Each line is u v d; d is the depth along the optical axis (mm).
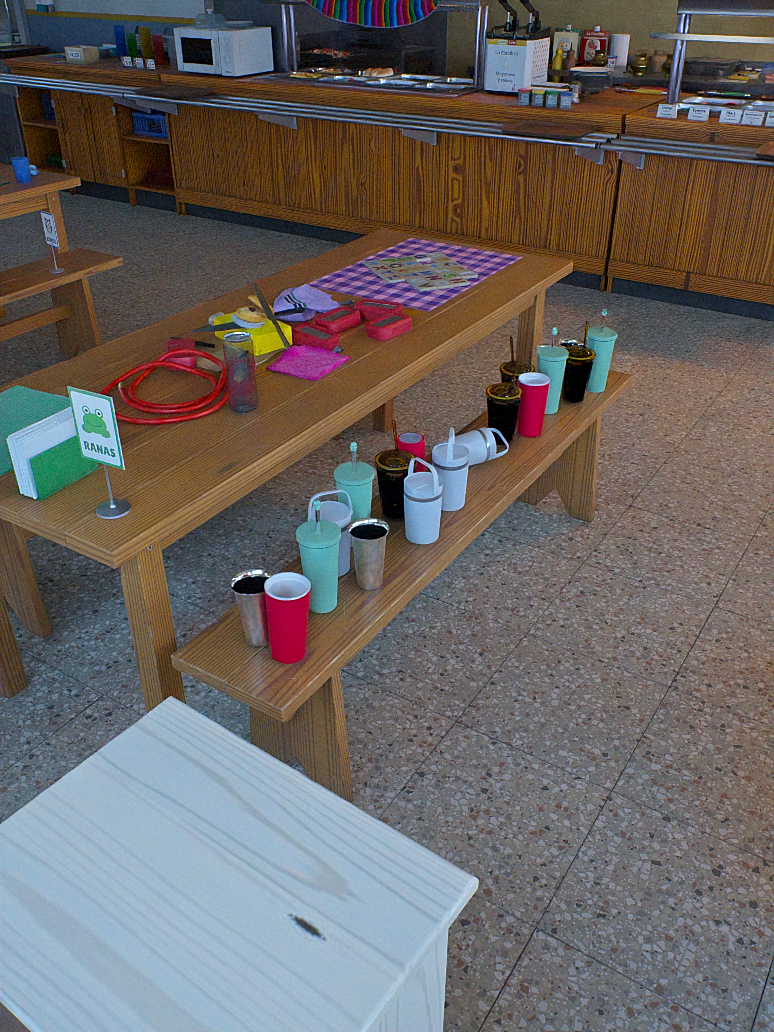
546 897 1850
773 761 2154
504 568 2816
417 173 5275
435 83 5402
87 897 895
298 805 988
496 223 5149
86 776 1024
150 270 5370
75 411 1614
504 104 4793
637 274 4826
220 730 1082
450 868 921
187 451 1899
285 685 1723
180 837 954
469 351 4300
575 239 4937
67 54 6407
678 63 4618
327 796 999
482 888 1868
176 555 2882
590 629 2566
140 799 996
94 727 2254
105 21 6935
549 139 4420
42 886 906
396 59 7029
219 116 5859
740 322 4608
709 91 4952
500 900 1845
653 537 2959
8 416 2037
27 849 943
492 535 2973
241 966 834
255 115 5705
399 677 2402
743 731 2235
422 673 2414
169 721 1095
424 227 5407
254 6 5868
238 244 5822
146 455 1884
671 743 2202
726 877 1889
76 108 6446
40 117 7002
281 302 2605
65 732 2240
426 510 2067
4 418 2029
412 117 5053
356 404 2122
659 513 3082
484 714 2286
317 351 2331
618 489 3217
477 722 2263
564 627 2573
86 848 943
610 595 2698
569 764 2147
